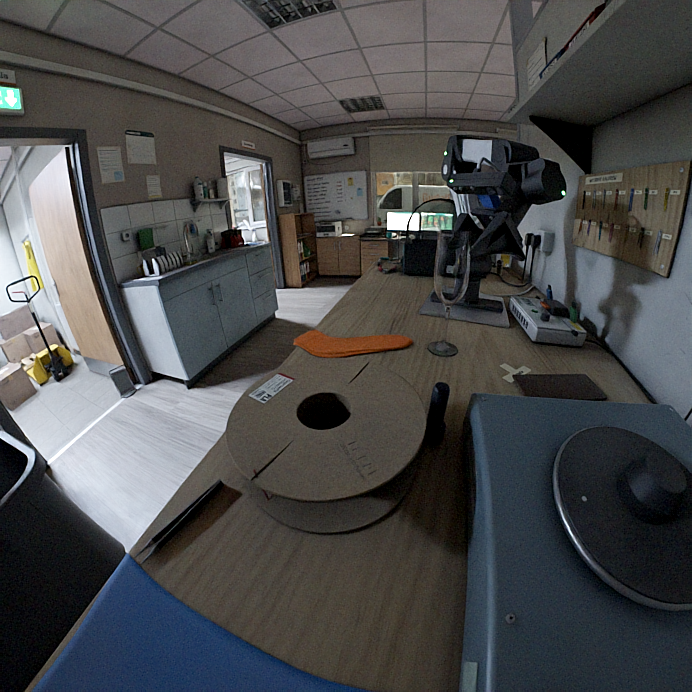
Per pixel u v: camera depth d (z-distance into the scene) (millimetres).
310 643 116
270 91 2238
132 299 1600
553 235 681
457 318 592
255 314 2617
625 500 108
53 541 234
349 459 200
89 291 1524
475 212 396
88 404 1664
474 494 187
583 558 94
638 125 234
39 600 166
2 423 778
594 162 402
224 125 2262
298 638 119
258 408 259
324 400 286
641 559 74
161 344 1720
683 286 217
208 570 161
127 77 1075
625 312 369
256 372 2068
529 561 110
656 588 57
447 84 2090
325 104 2807
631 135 260
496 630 81
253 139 2805
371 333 550
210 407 1689
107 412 1590
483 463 188
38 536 207
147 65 1163
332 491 174
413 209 4172
